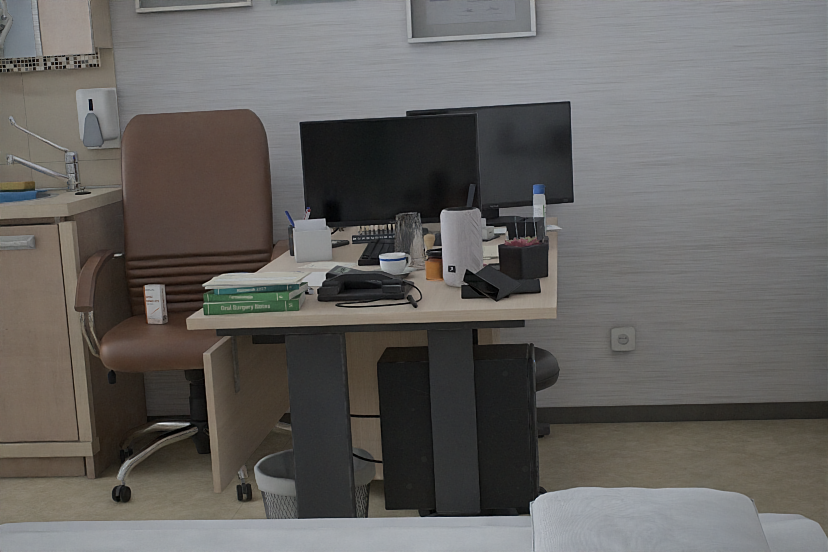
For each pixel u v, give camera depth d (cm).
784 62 417.1
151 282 415.3
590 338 439.2
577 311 438.2
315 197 397.5
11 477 416.3
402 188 394.9
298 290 281.3
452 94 431.0
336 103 436.0
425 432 287.0
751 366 434.4
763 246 427.5
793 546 159.6
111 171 448.1
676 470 387.1
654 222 430.3
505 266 303.6
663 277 432.9
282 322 272.1
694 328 434.6
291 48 434.7
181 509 375.6
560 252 435.6
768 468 384.4
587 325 438.6
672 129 424.7
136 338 380.1
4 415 409.1
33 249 399.0
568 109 415.9
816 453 396.4
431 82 431.2
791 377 433.5
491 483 287.2
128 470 385.5
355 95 434.8
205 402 403.1
